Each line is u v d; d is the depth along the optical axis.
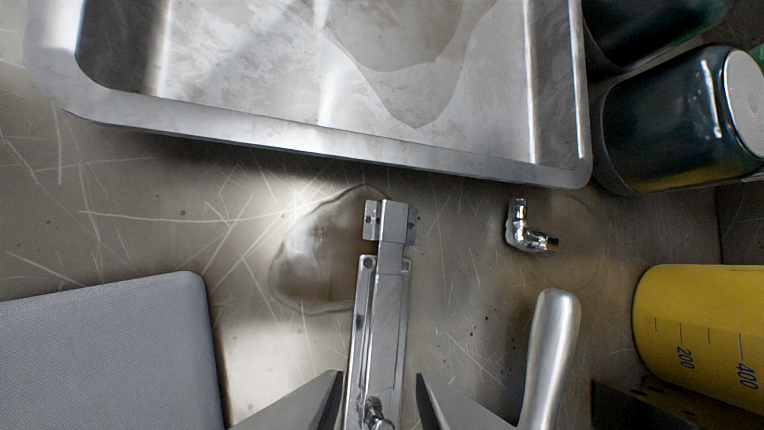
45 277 0.095
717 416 0.149
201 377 0.096
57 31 0.078
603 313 0.200
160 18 0.111
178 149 0.113
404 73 0.153
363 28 0.146
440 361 0.147
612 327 0.202
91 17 0.083
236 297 0.115
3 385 0.078
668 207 0.247
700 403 0.164
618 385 0.179
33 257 0.094
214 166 0.117
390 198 0.146
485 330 0.160
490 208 0.171
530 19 0.192
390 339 0.129
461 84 0.167
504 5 0.189
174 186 0.111
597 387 0.182
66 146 0.100
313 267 0.127
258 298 0.118
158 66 0.109
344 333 0.130
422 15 0.162
